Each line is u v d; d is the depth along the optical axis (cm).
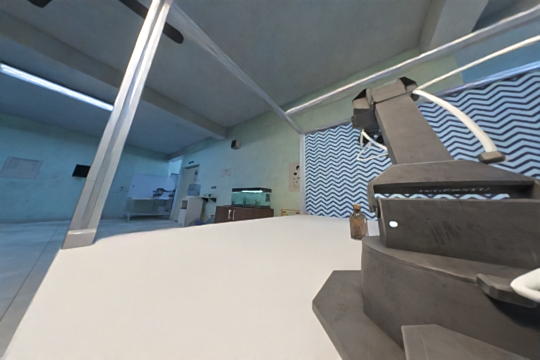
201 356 8.9
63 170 352.7
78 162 372.3
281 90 212.4
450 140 78.7
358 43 146.7
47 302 12.9
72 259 21.6
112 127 34.6
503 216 9.8
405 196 84.8
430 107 86.8
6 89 231.4
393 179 14.4
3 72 198.6
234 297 14.5
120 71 190.1
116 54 167.5
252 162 256.8
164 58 170.1
